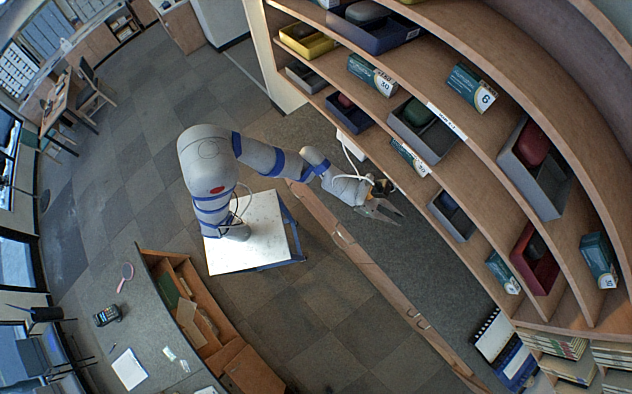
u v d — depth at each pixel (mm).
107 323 834
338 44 629
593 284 231
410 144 514
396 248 920
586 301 223
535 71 229
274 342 1548
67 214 1918
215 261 924
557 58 248
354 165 1049
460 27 252
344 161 1057
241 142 396
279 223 978
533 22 245
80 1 1754
